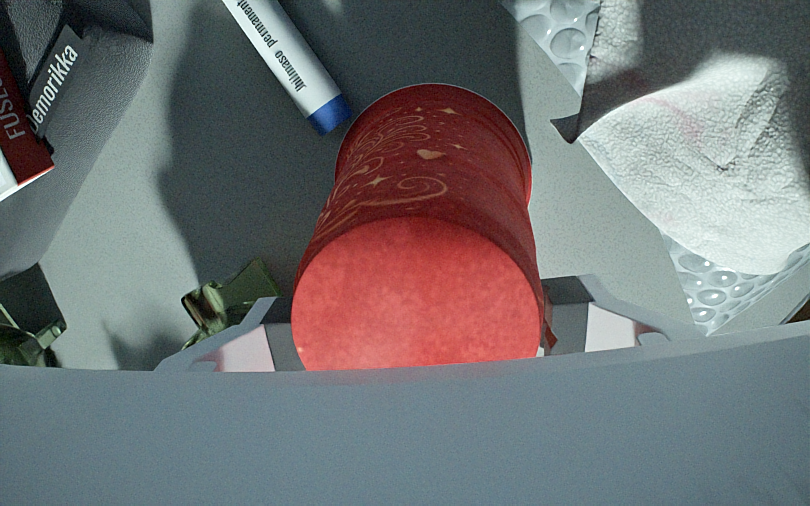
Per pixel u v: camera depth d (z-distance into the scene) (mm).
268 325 103
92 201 205
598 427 51
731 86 82
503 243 82
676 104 98
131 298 225
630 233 190
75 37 135
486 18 163
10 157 137
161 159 194
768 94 77
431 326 87
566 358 66
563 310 99
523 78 171
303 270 85
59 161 168
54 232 207
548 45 150
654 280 198
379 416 57
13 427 56
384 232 80
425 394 61
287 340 105
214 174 195
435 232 80
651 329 83
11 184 138
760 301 197
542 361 66
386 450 52
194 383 67
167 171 196
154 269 216
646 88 90
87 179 201
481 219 84
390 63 173
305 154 189
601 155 123
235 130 187
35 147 150
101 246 214
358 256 82
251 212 201
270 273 211
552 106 174
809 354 55
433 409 58
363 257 82
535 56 167
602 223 190
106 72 153
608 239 192
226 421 58
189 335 230
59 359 250
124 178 199
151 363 241
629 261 195
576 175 183
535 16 153
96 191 203
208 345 94
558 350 103
